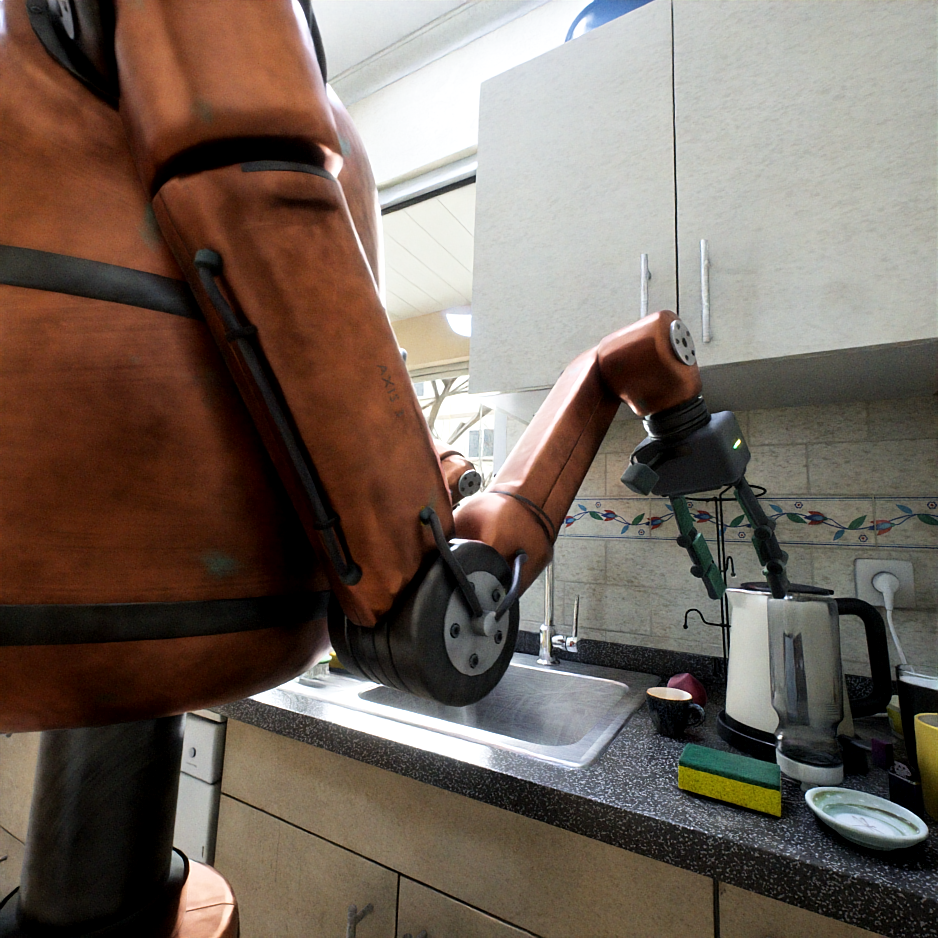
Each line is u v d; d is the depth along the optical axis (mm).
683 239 872
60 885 354
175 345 281
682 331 503
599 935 568
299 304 252
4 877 1238
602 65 994
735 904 510
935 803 531
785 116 816
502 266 1049
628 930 555
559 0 1467
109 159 273
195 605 284
